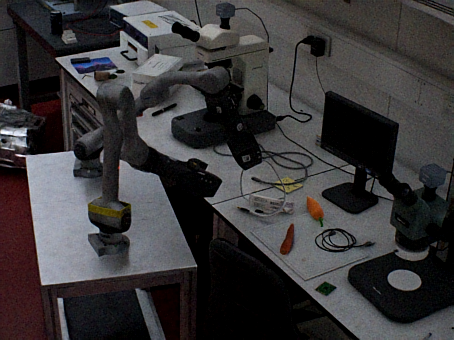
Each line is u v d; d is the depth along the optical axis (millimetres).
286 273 2095
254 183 2550
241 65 2822
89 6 4116
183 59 3477
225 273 1792
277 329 1759
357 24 2765
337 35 2768
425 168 1876
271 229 2291
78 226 2223
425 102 2427
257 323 1793
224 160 2694
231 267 1755
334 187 2511
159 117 3006
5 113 4145
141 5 3956
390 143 2234
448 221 1936
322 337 2251
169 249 2130
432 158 2553
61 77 3710
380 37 2668
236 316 1859
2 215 3677
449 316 1915
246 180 2568
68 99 3630
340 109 2380
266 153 2733
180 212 2875
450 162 2478
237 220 2341
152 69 3121
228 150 2764
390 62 2543
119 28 3826
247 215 2368
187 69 3480
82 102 3445
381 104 2738
